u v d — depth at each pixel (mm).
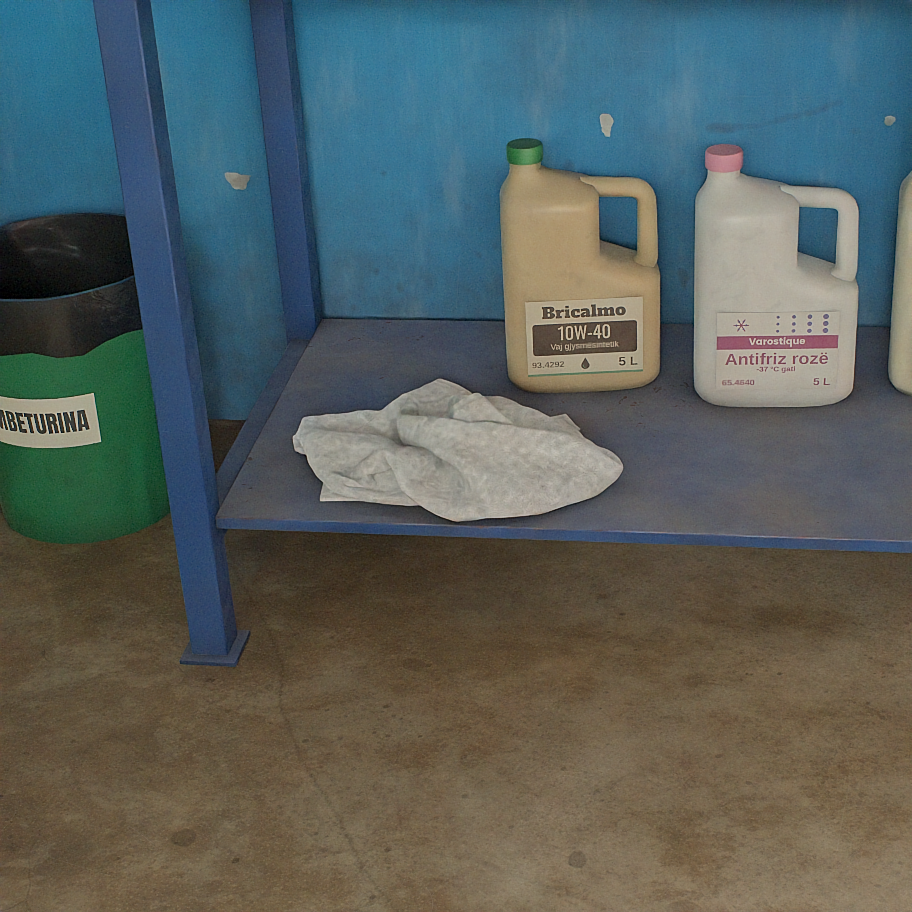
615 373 2259
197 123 2459
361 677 2081
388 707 2027
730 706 1992
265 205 2501
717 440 2145
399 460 2029
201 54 2410
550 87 2354
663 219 2417
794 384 2188
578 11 2300
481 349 2406
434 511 2001
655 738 1950
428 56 2360
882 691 2000
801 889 1732
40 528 2383
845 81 2288
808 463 2084
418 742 1968
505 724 1987
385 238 2496
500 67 2352
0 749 2000
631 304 2213
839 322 2150
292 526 2043
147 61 1789
